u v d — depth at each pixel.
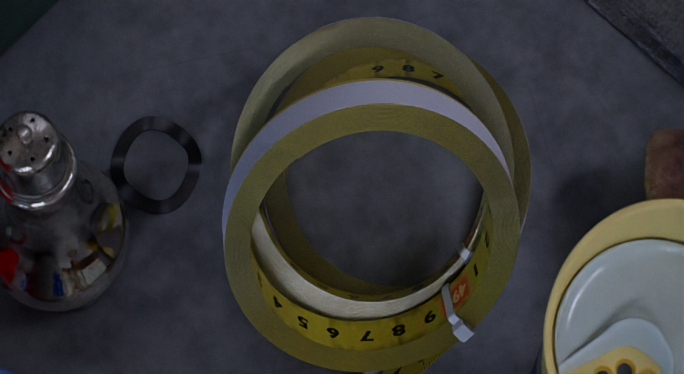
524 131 0.648
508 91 0.669
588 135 0.664
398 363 0.608
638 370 0.541
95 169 0.627
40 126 0.565
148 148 0.661
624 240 0.551
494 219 0.585
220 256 0.649
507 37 0.675
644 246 0.551
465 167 0.660
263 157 0.567
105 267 0.616
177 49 0.673
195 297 0.645
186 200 0.656
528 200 0.641
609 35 0.676
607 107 0.667
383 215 0.654
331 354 0.603
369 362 0.606
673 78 0.671
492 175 0.578
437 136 0.569
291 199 0.656
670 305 0.546
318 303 0.616
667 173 0.612
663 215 0.543
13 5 0.650
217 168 0.659
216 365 0.637
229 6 0.678
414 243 0.651
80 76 0.670
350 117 0.563
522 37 0.675
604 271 0.549
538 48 0.674
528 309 0.644
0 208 0.615
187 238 0.651
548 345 0.539
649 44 0.673
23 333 0.641
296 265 0.627
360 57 0.657
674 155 0.616
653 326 0.535
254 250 0.615
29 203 0.575
